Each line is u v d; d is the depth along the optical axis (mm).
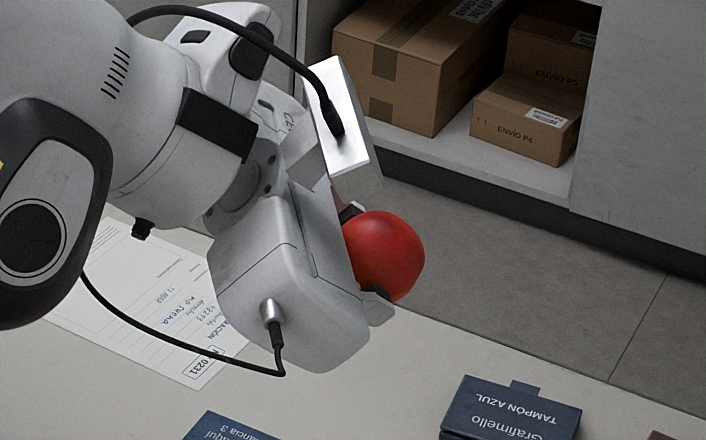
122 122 751
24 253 706
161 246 1399
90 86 732
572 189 2608
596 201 2576
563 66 2794
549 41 2778
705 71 2360
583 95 2808
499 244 2686
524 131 2695
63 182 714
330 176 794
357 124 811
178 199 785
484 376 1282
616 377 2420
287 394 1250
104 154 733
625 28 2385
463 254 2656
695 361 2464
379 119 2788
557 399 1265
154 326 1308
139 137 758
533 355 1310
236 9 818
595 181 2556
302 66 781
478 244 2682
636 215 2554
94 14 740
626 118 2467
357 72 2759
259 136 863
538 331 2499
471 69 2811
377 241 885
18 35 708
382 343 1308
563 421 1220
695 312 2565
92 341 1288
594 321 2529
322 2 2726
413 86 2712
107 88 738
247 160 851
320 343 800
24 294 711
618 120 2475
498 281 2600
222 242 821
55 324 1303
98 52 734
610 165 2527
